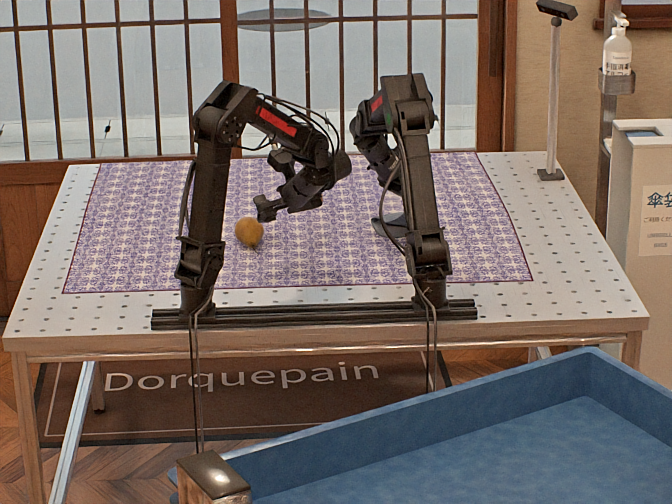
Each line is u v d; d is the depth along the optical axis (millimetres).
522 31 4211
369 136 3067
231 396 4033
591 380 1821
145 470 3669
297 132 2810
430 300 2758
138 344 2754
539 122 4321
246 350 2786
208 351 2784
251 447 1601
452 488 1632
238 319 2757
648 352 3816
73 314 2832
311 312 2777
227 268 3039
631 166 3841
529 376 1773
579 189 4411
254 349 2788
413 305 2785
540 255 3081
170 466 3687
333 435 1643
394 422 1684
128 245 3171
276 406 3974
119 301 2889
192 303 2740
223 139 2654
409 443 1707
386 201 3407
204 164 2688
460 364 4210
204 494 1324
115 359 2776
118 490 3578
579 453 1699
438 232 2751
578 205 3366
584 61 4257
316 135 2844
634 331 2810
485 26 4248
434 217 2756
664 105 4324
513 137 4322
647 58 4265
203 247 2707
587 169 4388
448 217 3301
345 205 3386
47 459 3724
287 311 2798
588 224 3249
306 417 3913
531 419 1780
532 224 3254
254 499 1615
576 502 1597
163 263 3070
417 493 1624
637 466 1666
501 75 4308
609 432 1744
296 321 2768
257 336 2759
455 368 4186
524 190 3468
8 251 4474
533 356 3932
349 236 3200
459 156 3710
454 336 2777
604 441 1724
